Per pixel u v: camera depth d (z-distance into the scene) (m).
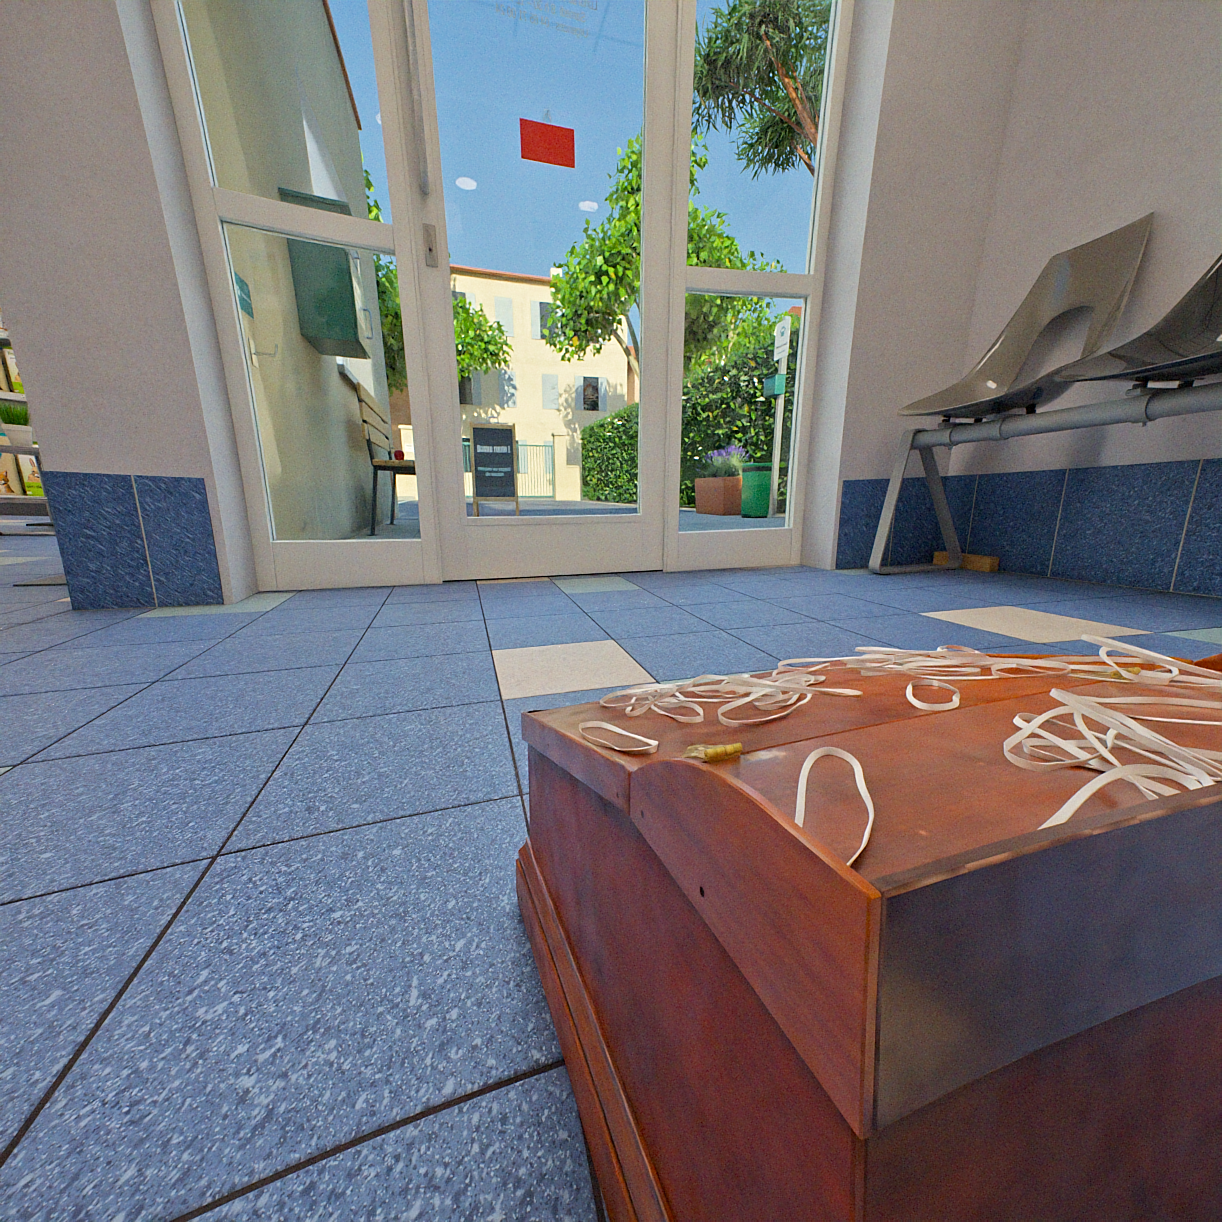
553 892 0.400
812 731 0.292
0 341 5.567
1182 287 1.754
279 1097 0.350
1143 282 1.830
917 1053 0.133
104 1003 0.423
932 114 2.117
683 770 0.191
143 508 1.638
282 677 1.073
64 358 1.555
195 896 0.515
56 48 1.473
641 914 0.247
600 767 0.273
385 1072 0.357
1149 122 1.831
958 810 0.221
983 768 0.253
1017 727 0.296
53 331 1.542
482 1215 0.292
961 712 0.313
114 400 1.591
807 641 1.280
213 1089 0.359
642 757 0.272
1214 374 1.414
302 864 0.545
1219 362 1.346
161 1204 0.311
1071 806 0.216
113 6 1.485
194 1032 0.394
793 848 0.140
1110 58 1.925
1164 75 1.807
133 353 1.585
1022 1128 0.165
